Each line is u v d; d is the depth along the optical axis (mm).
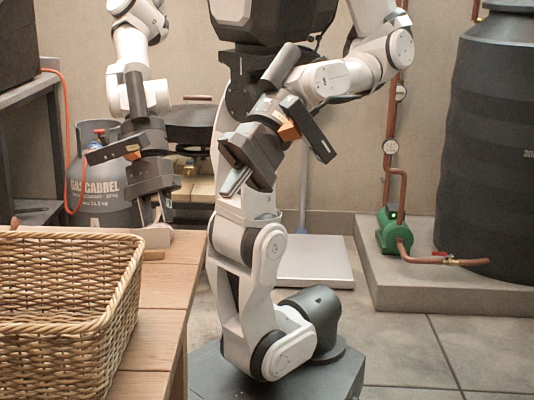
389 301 2354
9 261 891
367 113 2845
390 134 2381
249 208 1421
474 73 2295
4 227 1208
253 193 1418
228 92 1397
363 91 1208
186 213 3020
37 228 1207
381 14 1180
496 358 2116
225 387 1664
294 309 1728
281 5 1249
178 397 1243
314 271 2557
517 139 2211
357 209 3005
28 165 2956
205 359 1779
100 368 695
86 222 2625
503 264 2367
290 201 2996
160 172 1147
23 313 905
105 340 692
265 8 1246
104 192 2580
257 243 1416
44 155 2938
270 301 1571
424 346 2165
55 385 693
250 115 984
